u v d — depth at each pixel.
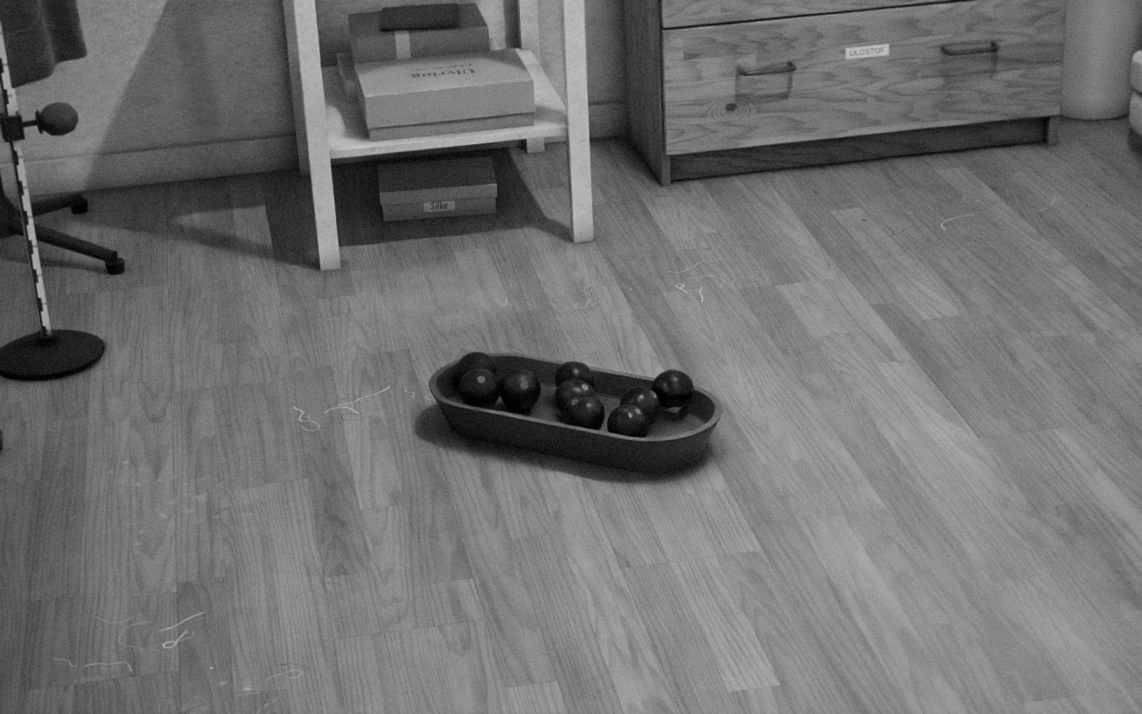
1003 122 4.157
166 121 4.193
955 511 2.850
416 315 3.554
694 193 4.020
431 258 3.786
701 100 3.982
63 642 2.662
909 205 3.904
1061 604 2.622
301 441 3.144
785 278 3.618
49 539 2.909
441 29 3.929
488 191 3.954
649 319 3.489
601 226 3.887
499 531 2.864
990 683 2.473
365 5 4.161
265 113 4.220
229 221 4.012
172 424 3.220
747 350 3.357
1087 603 2.621
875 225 3.821
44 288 3.751
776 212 3.906
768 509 2.881
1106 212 3.821
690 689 2.494
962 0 3.996
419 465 3.054
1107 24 4.186
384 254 3.816
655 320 3.484
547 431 3.015
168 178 4.231
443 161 4.080
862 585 2.688
